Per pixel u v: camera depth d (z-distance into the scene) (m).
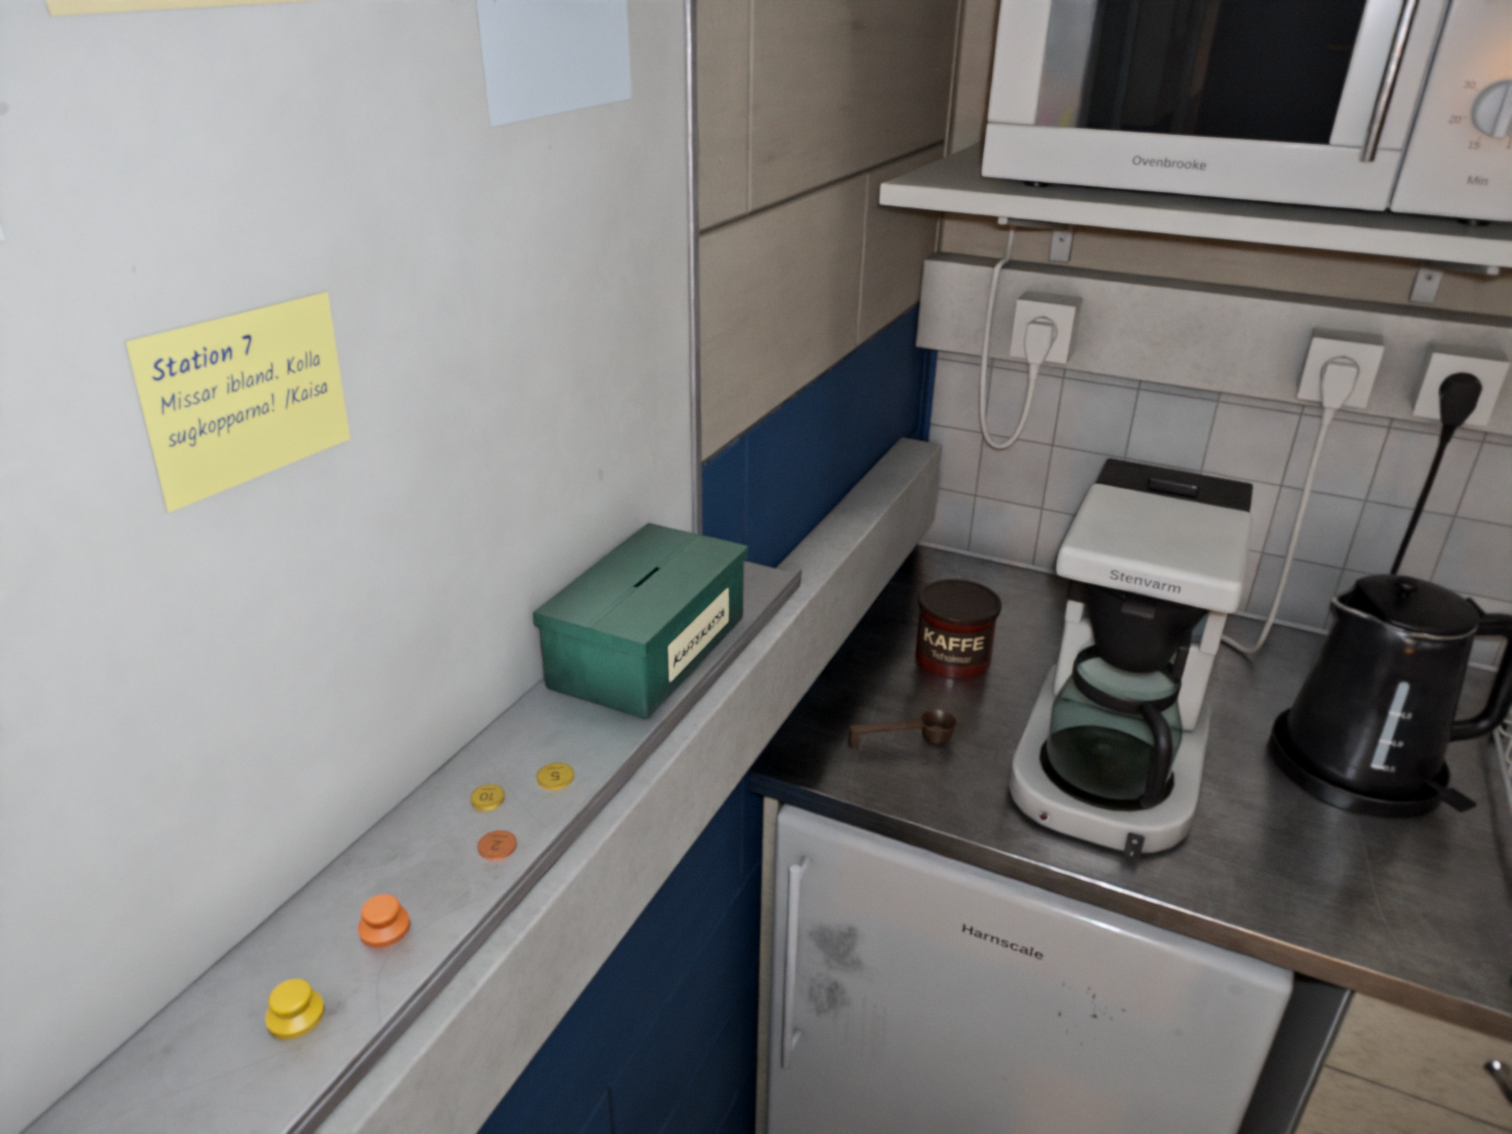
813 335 1.114
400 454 0.571
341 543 0.546
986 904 1.128
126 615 0.443
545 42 0.603
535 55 0.598
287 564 0.516
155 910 0.491
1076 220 0.987
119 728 0.452
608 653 0.700
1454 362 1.152
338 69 0.479
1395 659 1.070
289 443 0.500
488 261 0.601
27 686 0.411
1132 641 0.999
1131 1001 1.101
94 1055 0.478
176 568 0.460
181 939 0.508
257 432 0.482
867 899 1.202
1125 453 1.459
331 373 0.514
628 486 0.804
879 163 1.182
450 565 0.631
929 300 1.426
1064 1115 1.218
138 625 0.449
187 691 0.480
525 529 0.693
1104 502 1.058
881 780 1.165
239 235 0.452
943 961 1.193
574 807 0.637
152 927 0.491
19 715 0.411
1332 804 1.144
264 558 0.503
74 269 0.392
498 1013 0.696
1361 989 0.962
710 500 0.972
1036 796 1.091
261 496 0.493
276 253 0.471
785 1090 1.430
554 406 0.692
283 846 0.557
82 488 0.414
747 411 1.003
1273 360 1.276
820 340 1.135
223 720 0.502
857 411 1.304
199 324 0.443
